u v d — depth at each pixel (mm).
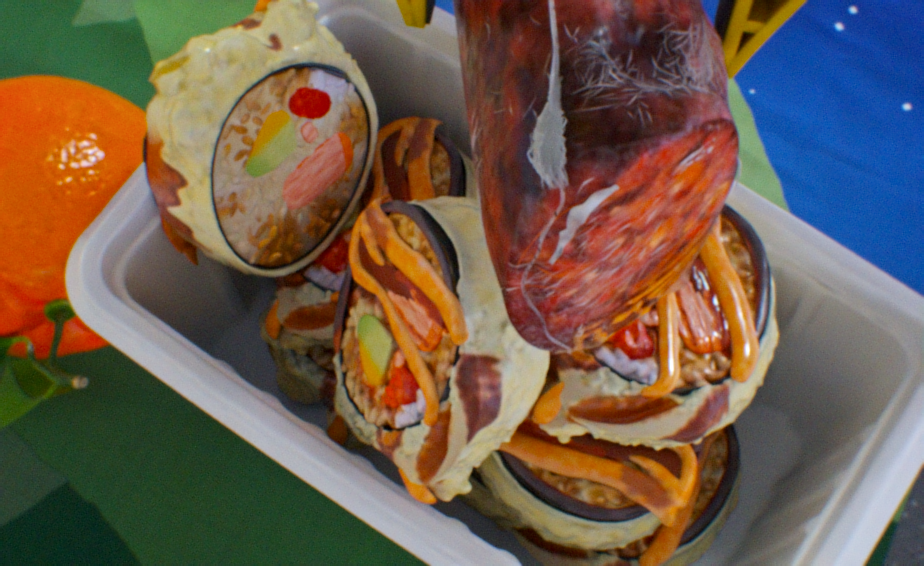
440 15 399
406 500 352
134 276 387
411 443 346
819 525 360
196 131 355
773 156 473
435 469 346
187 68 362
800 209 467
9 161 381
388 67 420
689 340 349
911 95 482
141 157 396
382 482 361
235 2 491
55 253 382
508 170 286
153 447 437
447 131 427
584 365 346
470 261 338
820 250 377
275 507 431
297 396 432
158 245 390
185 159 362
